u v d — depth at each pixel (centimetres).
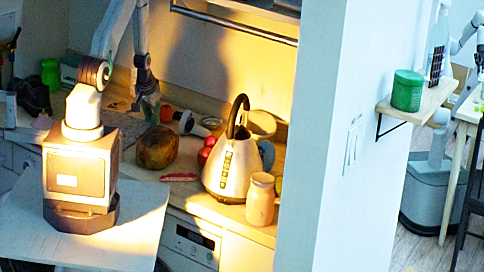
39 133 194.6
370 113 208.6
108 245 193.2
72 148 190.3
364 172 216.8
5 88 297.6
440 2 230.7
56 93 296.0
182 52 295.8
